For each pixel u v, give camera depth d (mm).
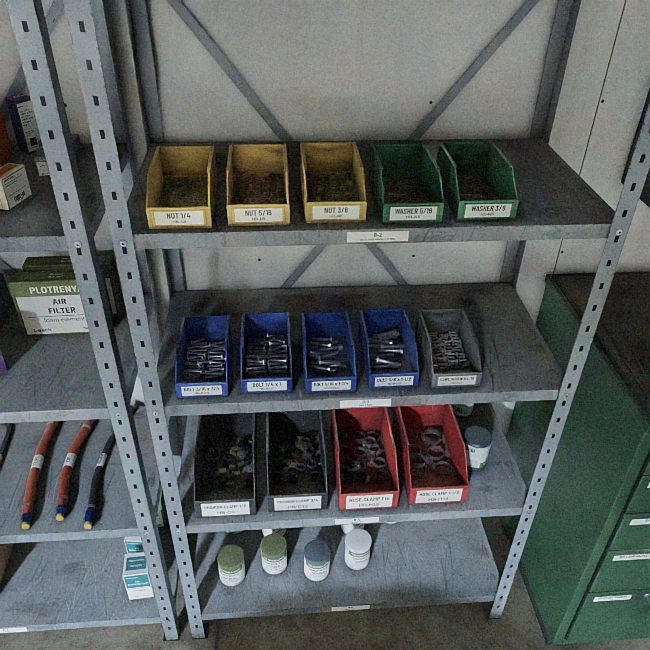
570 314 1616
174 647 1849
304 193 1136
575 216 1179
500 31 1370
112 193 1045
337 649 1852
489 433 1700
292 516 1596
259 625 1906
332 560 1951
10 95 1332
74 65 1354
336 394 1369
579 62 1432
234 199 1168
